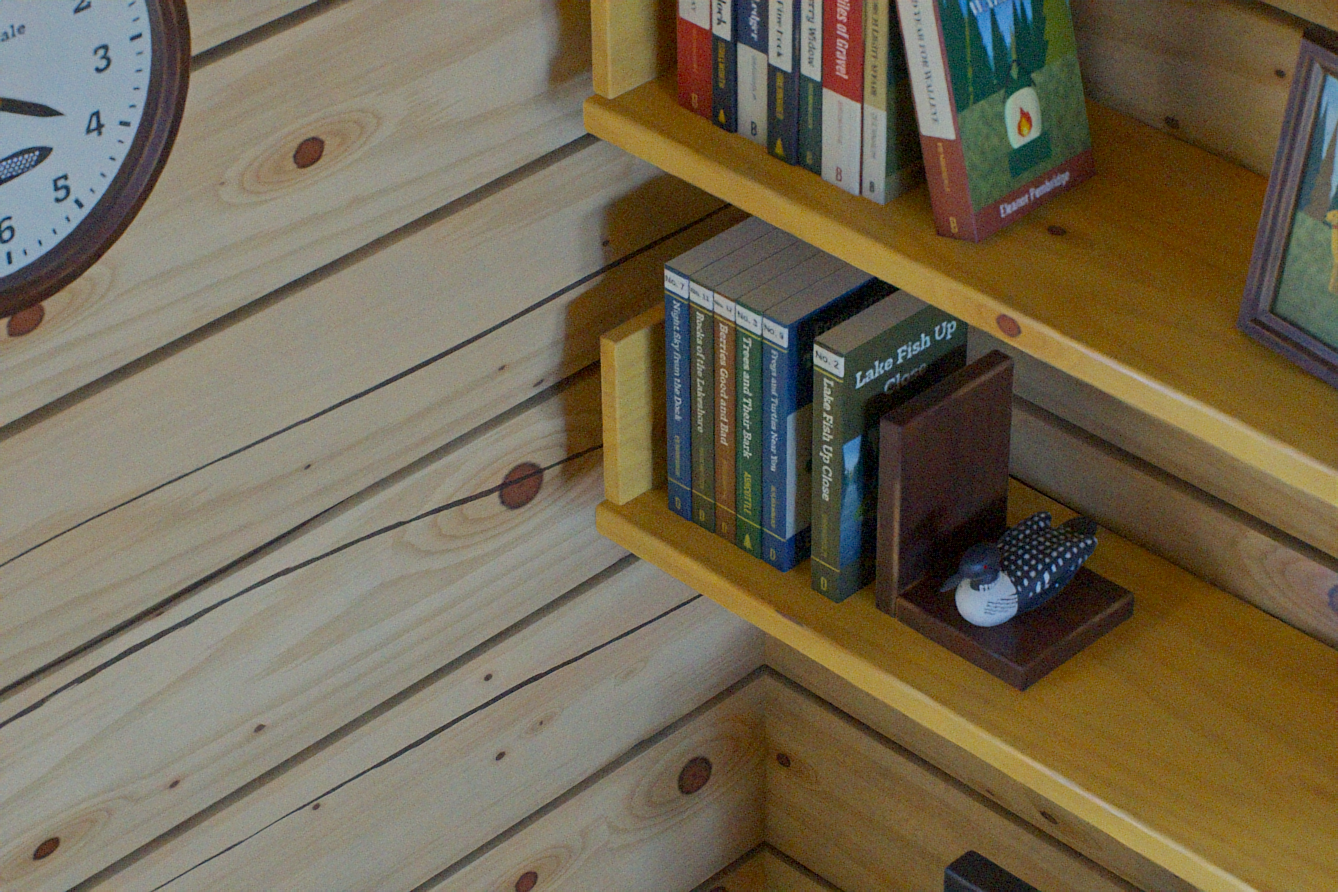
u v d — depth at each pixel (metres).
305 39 2.136
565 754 2.602
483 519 2.425
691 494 2.380
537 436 2.444
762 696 2.777
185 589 2.273
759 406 2.286
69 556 2.147
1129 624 2.295
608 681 2.599
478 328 2.333
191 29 2.058
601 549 2.542
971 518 2.317
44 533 2.127
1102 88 2.217
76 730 2.224
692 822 2.753
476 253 2.315
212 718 2.303
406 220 2.268
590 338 2.433
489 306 2.333
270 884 2.415
